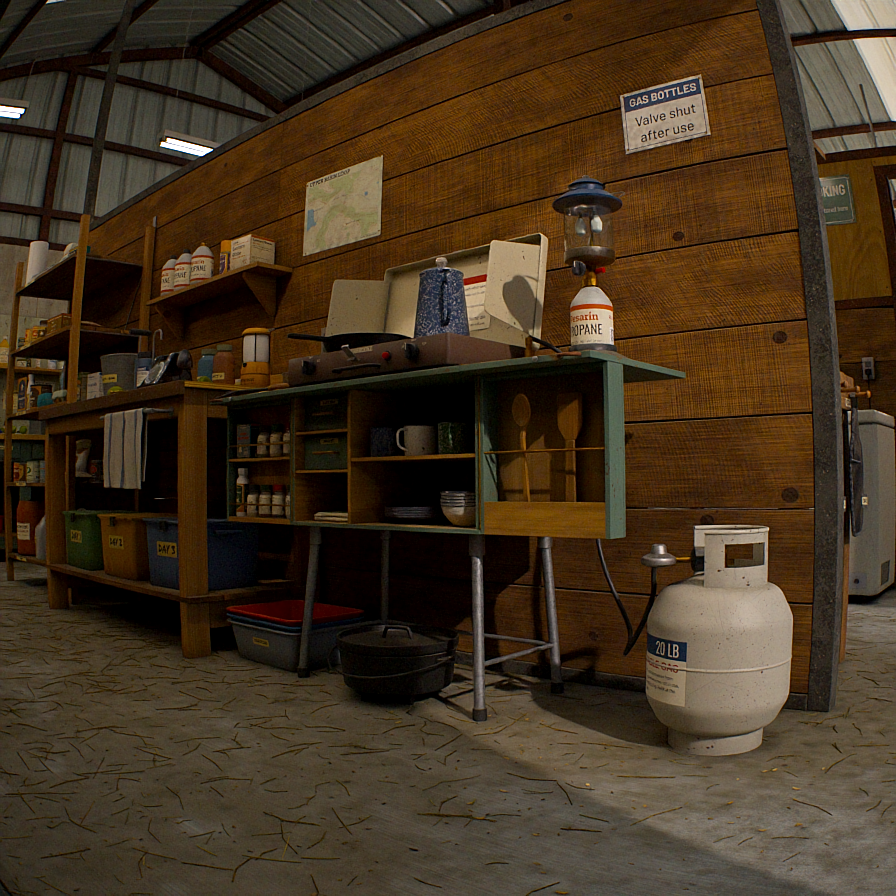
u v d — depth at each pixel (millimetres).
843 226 3869
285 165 3164
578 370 1735
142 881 959
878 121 6101
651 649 1623
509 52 2424
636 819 1242
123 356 3403
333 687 2190
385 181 2773
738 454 1938
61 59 5849
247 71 7453
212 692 2084
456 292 2090
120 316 4078
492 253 2054
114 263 3779
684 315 2040
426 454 2078
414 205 2676
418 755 1618
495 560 2418
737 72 1919
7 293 5683
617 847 1135
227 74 7267
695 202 2016
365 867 1083
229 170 3439
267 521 2408
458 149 2555
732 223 1949
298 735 1739
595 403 1754
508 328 2270
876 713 1675
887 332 3725
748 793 1305
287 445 2375
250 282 3056
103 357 3432
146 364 3210
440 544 2560
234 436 2570
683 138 2033
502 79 2443
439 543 2563
